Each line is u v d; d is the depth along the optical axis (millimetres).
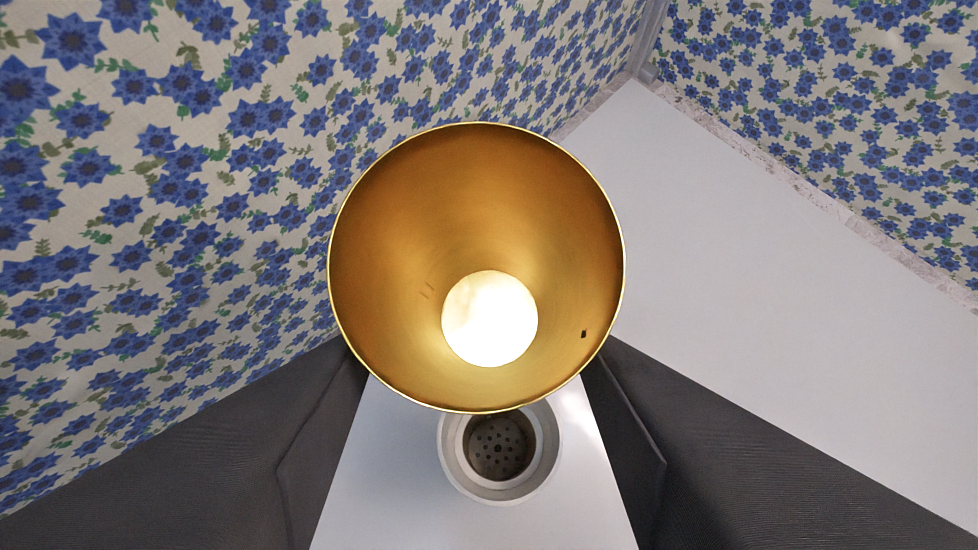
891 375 515
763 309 540
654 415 95
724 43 556
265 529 75
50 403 299
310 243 389
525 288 267
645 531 89
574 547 453
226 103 253
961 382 514
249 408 95
